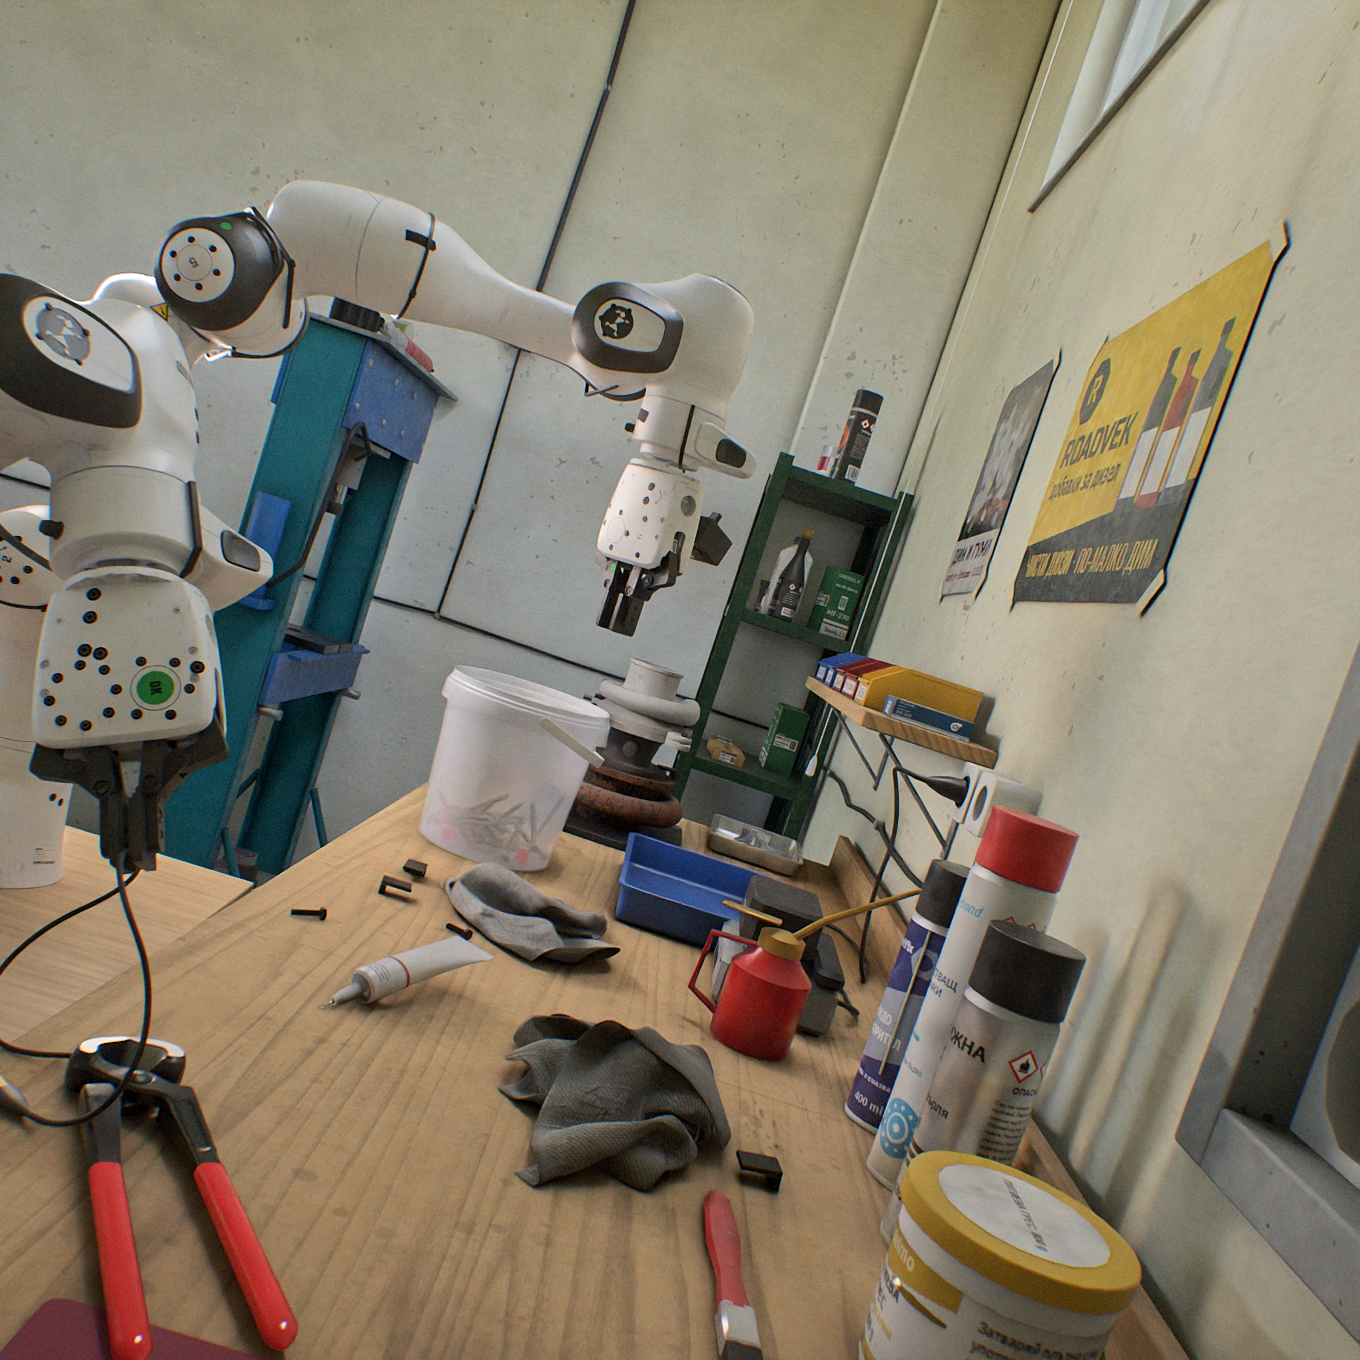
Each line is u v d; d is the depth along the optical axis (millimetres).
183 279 1116
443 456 3321
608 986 1123
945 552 2198
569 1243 674
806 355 3281
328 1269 583
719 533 1272
